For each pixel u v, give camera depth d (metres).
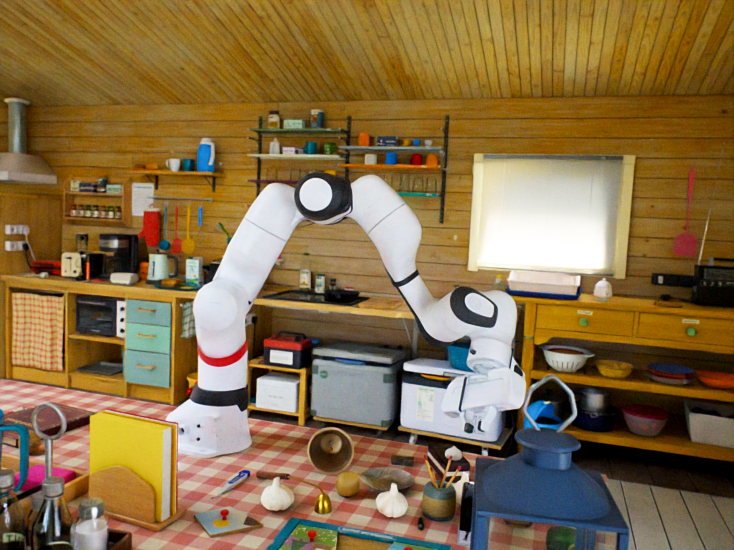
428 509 1.115
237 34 3.491
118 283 4.201
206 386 1.379
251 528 1.052
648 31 2.985
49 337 4.365
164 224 4.652
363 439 1.507
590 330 3.310
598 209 3.656
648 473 3.295
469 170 3.919
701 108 3.494
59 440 1.413
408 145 3.958
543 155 3.722
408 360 3.933
